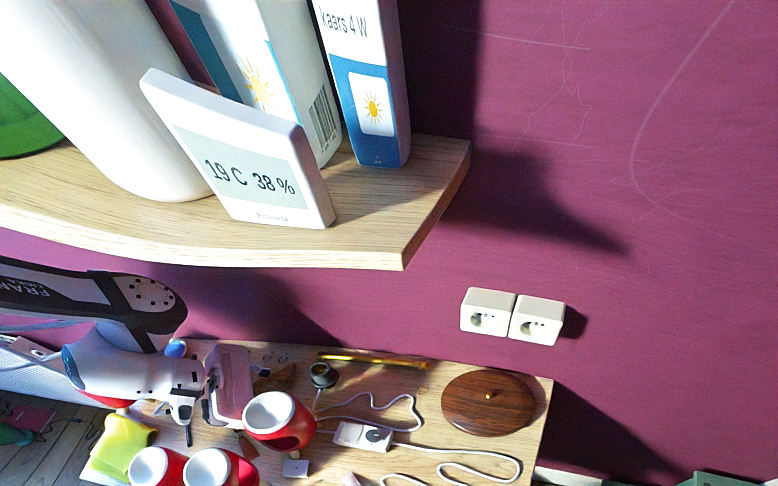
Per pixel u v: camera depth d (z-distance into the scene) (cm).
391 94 21.0
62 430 148.7
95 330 42.3
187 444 64.7
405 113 23.2
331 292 52.7
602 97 23.0
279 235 22.4
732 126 23.4
